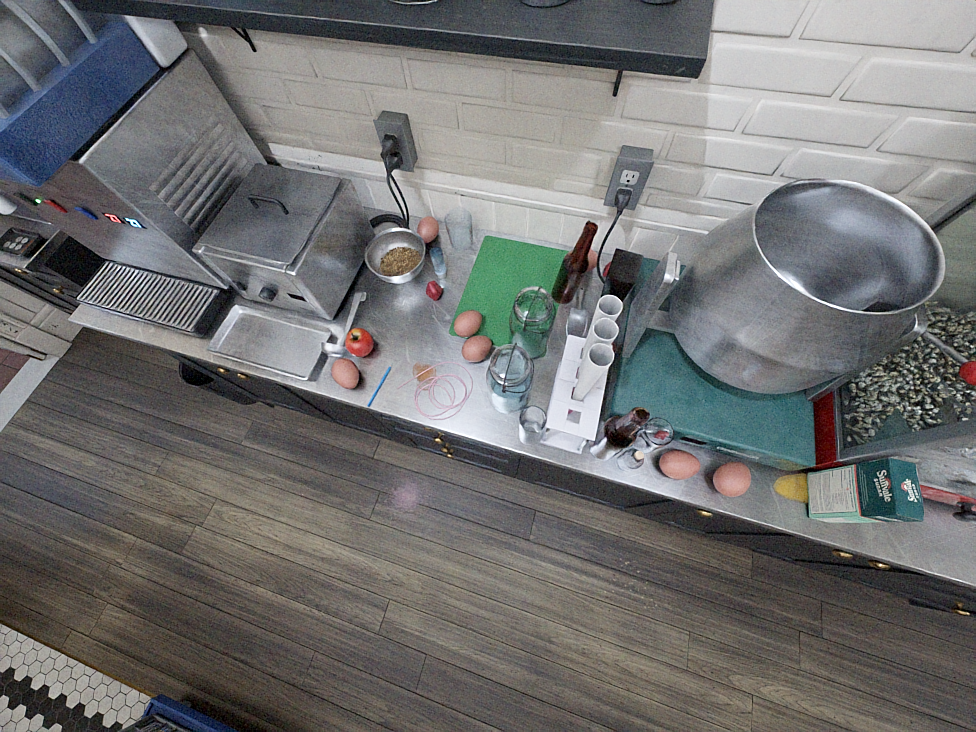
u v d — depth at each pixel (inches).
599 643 55.13
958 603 41.28
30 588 62.71
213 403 74.19
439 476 66.00
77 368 79.30
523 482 64.76
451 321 36.67
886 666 52.15
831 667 52.46
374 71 29.23
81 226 34.72
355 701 54.12
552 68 25.57
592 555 59.72
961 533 27.08
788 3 19.55
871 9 18.89
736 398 28.58
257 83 33.34
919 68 20.24
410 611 58.15
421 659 55.64
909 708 50.32
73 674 57.49
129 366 78.73
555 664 54.45
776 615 55.20
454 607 58.01
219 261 32.10
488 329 35.95
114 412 74.70
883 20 19.11
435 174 36.31
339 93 31.82
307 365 35.62
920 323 21.07
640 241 36.38
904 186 25.53
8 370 80.13
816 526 27.81
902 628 53.72
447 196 38.58
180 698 55.49
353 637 57.24
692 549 59.22
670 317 26.31
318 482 66.84
